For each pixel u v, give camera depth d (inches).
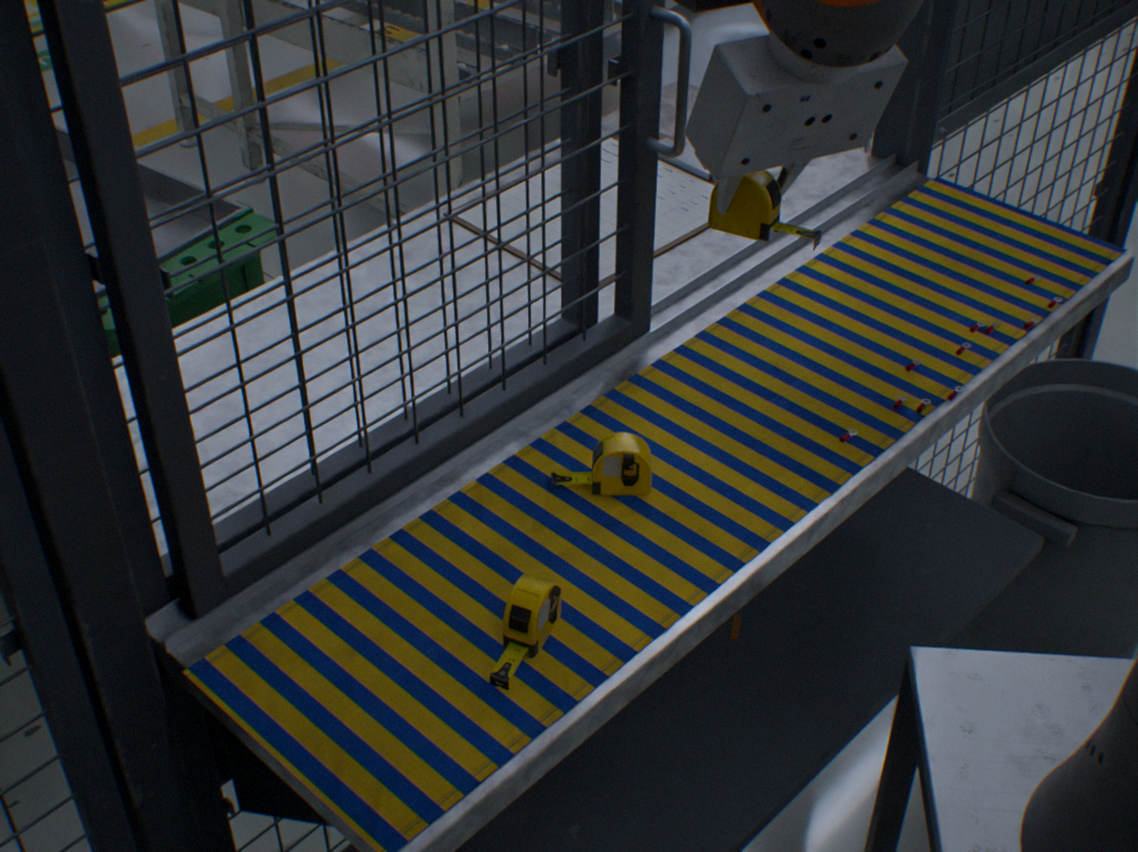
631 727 60.95
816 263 59.27
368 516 46.89
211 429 51.08
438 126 118.94
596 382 53.04
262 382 53.27
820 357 54.04
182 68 147.37
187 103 148.30
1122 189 90.85
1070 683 49.25
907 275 58.47
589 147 47.78
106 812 45.59
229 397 52.56
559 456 49.60
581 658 42.25
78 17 31.71
